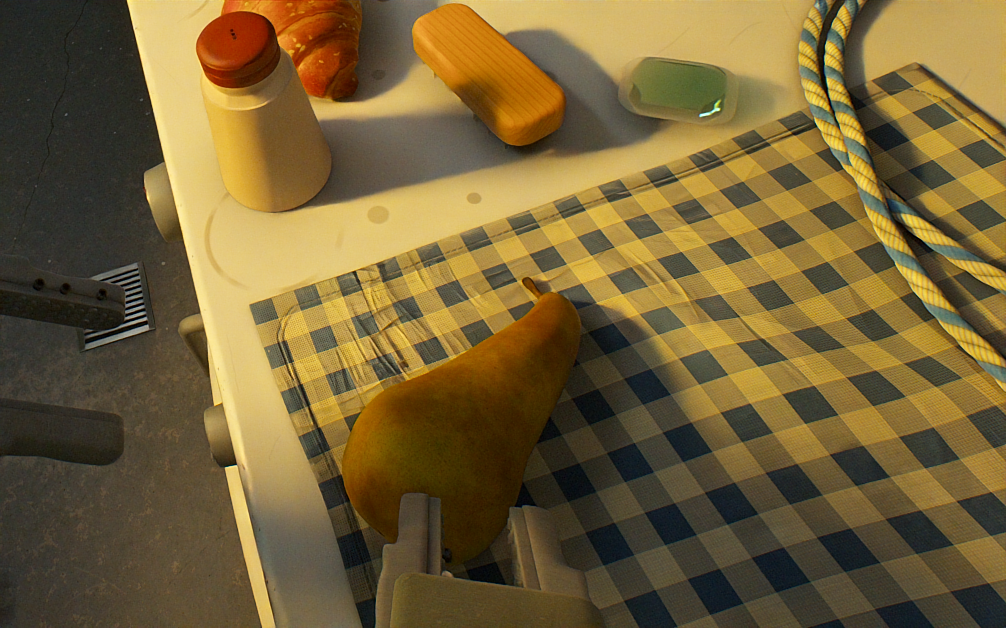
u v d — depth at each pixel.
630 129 0.409
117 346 1.503
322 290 0.398
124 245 1.645
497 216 0.399
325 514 0.335
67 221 1.726
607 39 0.449
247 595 1.184
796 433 0.306
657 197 0.381
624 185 0.389
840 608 0.272
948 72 0.382
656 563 0.293
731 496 0.300
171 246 1.611
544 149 0.416
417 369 0.361
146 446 1.367
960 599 0.265
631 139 0.406
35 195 1.799
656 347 0.337
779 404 0.312
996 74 0.375
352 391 0.363
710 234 0.363
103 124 1.881
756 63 0.413
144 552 1.261
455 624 0.123
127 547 1.272
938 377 0.300
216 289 0.417
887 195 0.346
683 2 0.450
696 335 0.334
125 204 1.712
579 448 0.324
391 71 0.477
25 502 1.363
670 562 0.293
